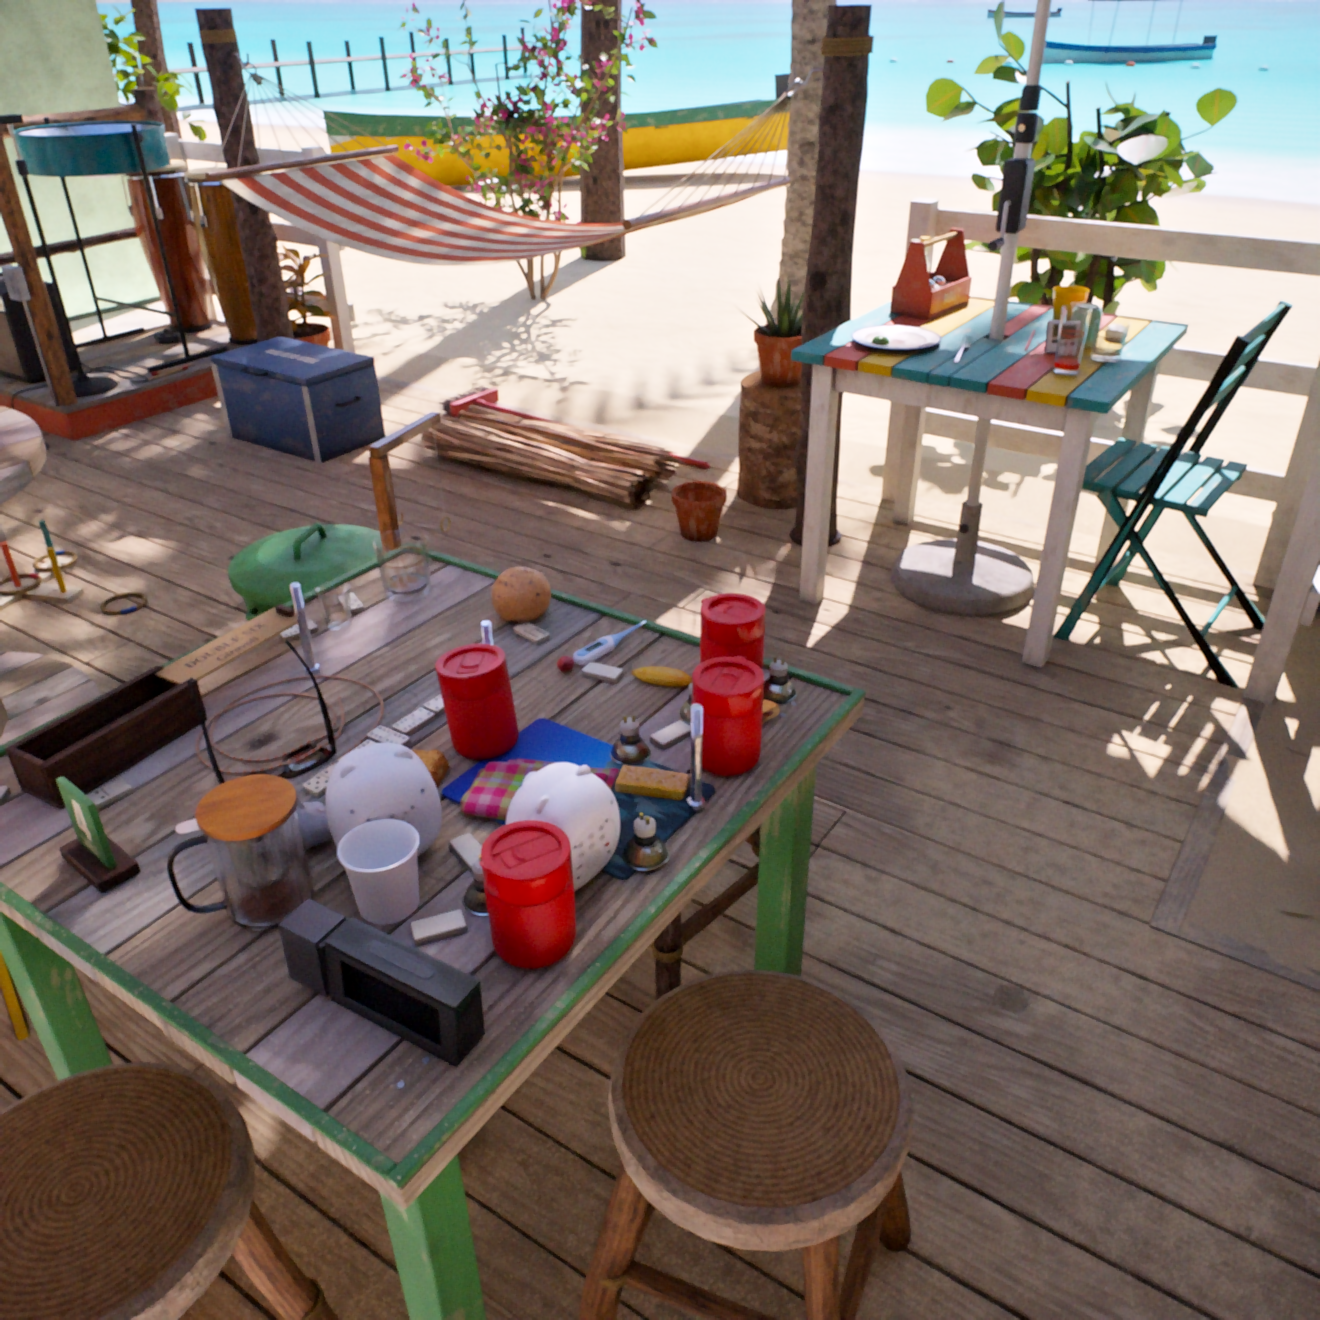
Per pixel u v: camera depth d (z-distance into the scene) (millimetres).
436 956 1065
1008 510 3784
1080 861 2257
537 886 989
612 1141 1719
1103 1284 1521
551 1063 1845
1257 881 2201
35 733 1287
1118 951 2046
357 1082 950
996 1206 1620
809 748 1337
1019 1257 1555
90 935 1094
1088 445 2598
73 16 5691
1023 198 2711
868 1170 1172
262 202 3848
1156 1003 1940
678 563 3451
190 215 5110
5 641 3079
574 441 4081
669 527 3683
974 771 2526
